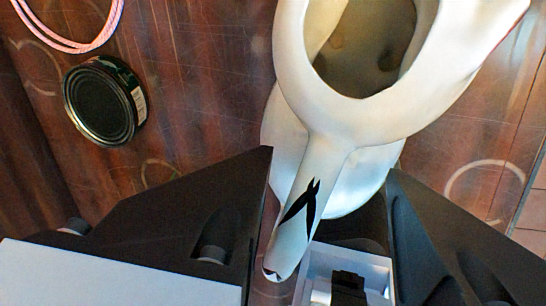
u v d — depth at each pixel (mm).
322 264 284
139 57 334
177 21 304
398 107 79
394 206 106
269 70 303
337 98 82
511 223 314
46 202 440
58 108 401
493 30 62
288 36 84
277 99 125
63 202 466
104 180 444
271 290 463
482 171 295
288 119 118
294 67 84
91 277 53
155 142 385
